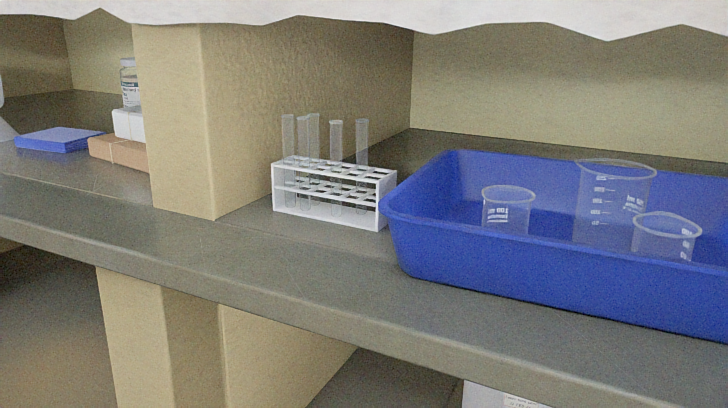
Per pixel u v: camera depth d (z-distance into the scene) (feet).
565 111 3.623
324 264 1.917
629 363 1.405
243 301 1.804
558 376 1.368
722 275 1.367
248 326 2.662
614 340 1.502
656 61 3.308
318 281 1.798
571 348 1.463
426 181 2.175
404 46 3.810
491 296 1.720
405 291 1.742
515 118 3.784
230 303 1.835
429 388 3.547
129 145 3.029
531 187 2.404
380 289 1.752
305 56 2.723
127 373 2.355
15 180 2.776
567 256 1.541
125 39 5.233
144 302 2.155
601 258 1.501
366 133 3.492
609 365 1.396
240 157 2.395
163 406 2.305
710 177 2.137
